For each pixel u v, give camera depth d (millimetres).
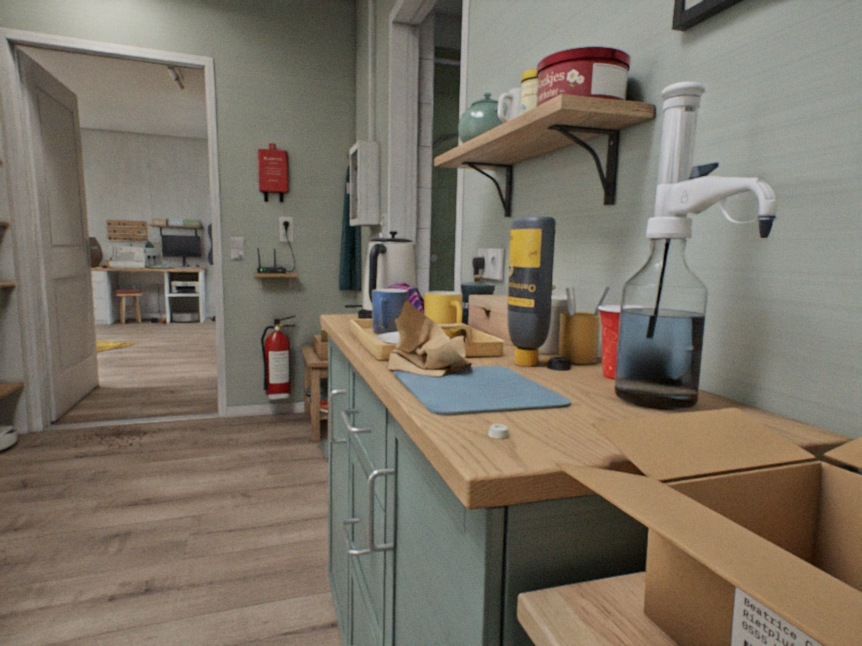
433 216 3680
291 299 3481
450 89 3597
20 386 3049
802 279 648
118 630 1569
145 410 3586
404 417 663
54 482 2510
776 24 678
